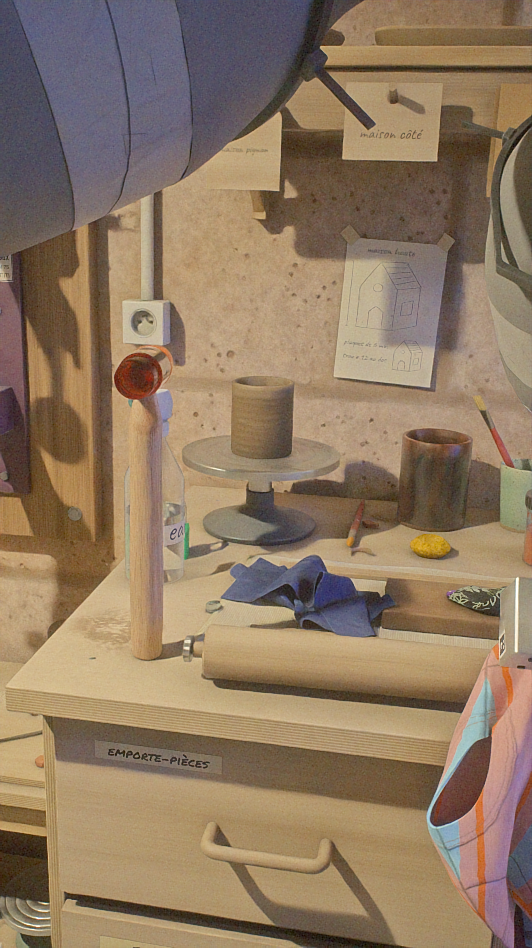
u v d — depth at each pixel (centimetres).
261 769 85.1
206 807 87.4
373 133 106.6
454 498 128.9
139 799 88.5
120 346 147.3
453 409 140.3
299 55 24.0
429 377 138.9
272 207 137.2
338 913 87.9
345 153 107.7
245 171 110.5
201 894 90.2
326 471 120.8
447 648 82.3
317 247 137.5
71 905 94.6
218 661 83.3
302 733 80.3
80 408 146.8
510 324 39.1
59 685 84.9
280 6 21.3
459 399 139.8
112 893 92.2
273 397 120.7
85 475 149.8
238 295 141.6
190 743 85.8
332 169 134.1
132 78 20.1
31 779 128.8
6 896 150.9
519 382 41.5
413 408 141.4
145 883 91.1
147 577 87.3
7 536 160.4
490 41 108.3
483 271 134.0
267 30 21.5
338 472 146.3
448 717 81.5
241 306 142.0
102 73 19.6
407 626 97.8
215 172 111.2
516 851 79.3
